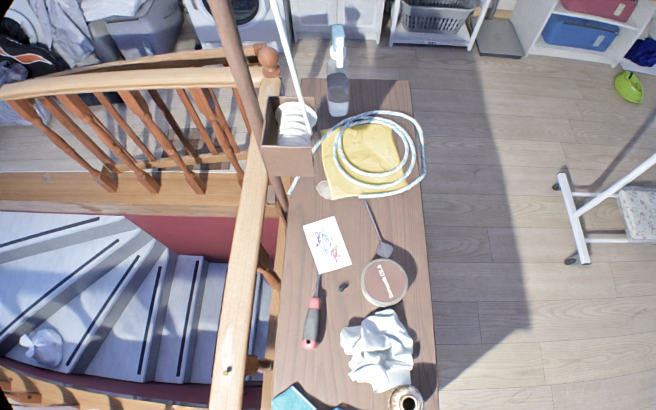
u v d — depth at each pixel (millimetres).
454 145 1876
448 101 2022
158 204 1707
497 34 2226
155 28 1987
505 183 1767
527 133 1919
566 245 1609
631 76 2102
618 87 2095
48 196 1727
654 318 1429
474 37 2133
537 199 1724
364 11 2012
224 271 2767
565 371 1348
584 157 1848
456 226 1657
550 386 1323
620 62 2245
